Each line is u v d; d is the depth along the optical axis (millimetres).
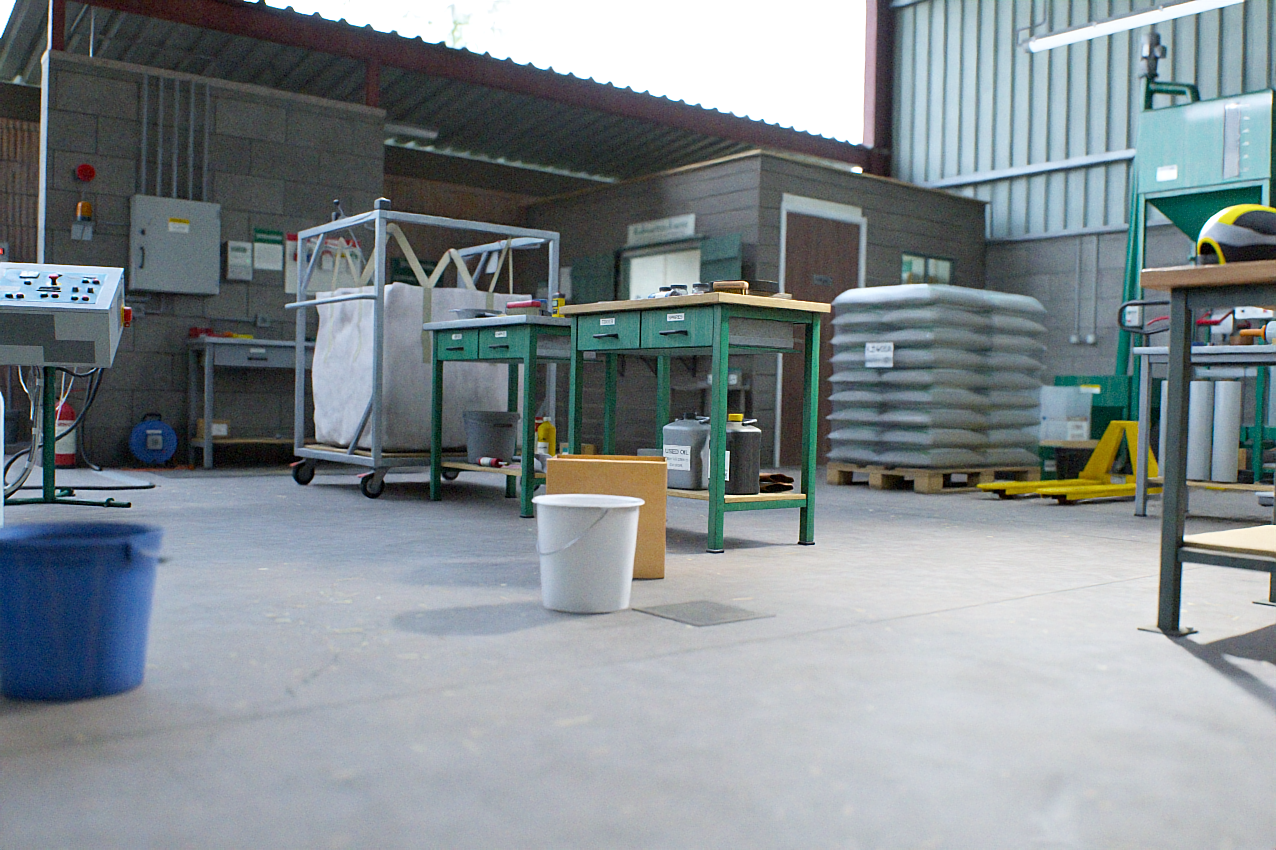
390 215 5401
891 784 1513
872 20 11606
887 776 1545
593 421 10425
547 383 6033
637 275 12152
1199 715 1879
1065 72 10186
